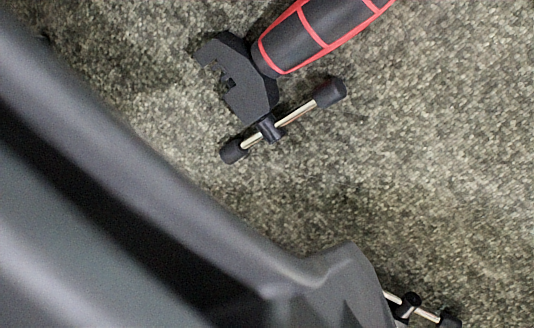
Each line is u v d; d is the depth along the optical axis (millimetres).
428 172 246
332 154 260
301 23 209
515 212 239
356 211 272
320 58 236
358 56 229
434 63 218
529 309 264
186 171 299
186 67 264
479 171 236
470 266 264
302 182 275
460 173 240
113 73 282
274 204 289
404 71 225
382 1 194
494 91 214
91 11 266
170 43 260
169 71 269
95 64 283
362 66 231
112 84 286
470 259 262
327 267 79
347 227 279
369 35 222
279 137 251
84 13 269
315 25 207
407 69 224
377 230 273
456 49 212
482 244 255
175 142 291
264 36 225
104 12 264
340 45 229
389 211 265
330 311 83
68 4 269
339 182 266
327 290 87
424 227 262
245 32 242
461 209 249
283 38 217
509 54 204
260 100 242
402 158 247
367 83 234
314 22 206
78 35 277
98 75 287
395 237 271
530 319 267
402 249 274
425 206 256
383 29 219
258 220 299
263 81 236
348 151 255
